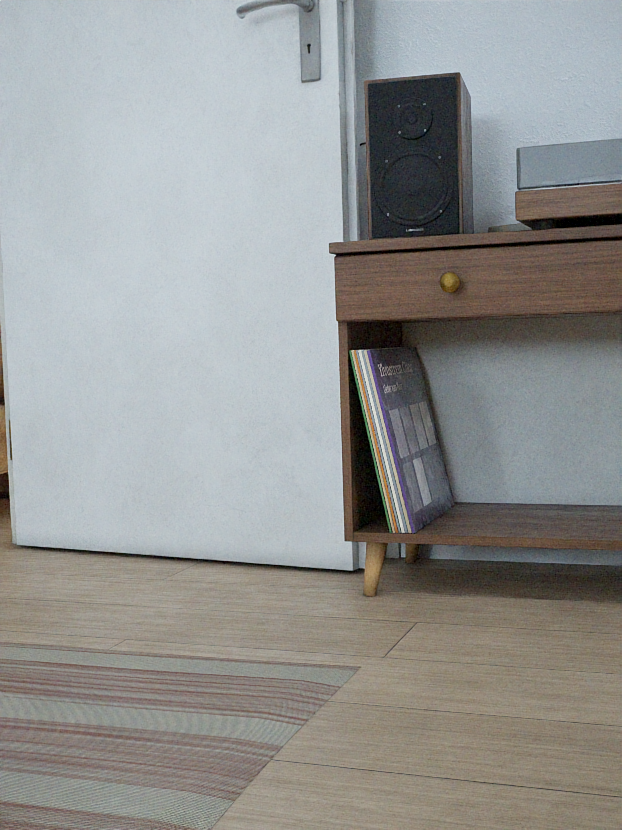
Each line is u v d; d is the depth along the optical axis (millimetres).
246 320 2117
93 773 1124
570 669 1438
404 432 1897
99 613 1820
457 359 2124
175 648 1597
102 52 2222
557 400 2066
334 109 1994
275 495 2119
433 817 1009
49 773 1128
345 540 1853
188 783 1093
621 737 1192
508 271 1707
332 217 2014
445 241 1728
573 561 2091
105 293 2269
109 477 2303
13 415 2413
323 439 2061
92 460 2321
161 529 2252
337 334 2029
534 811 1015
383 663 1491
